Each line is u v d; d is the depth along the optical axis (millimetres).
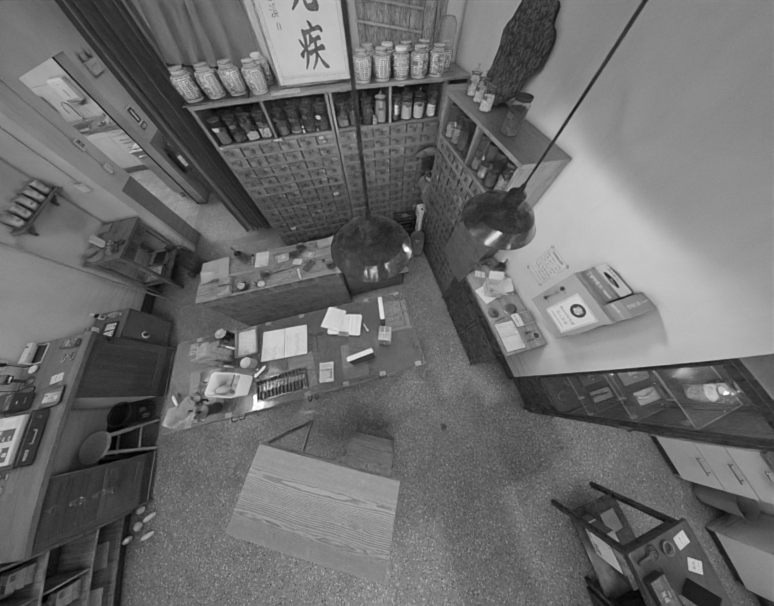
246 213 3112
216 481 1924
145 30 1435
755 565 1411
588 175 1128
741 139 629
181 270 3063
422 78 1741
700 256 795
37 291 1718
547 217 1441
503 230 821
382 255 749
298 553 1053
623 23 821
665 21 709
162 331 2498
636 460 2008
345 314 1711
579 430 2140
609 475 1955
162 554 1668
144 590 1554
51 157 1729
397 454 2048
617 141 965
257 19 1309
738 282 712
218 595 1566
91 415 1896
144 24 1417
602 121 1001
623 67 867
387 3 1498
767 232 625
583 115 1073
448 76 1773
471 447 2076
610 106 953
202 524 1774
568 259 1365
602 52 921
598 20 897
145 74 1666
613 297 1034
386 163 2339
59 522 1246
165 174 3419
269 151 1922
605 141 1012
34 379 1501
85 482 1436
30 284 1681
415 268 3099
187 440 2074
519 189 760
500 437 2116
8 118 1426
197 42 1492
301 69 1559
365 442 1886
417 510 1848
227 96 1546
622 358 1174
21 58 1523
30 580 1139
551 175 1271
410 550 1722
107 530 1655
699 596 1027
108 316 2068
